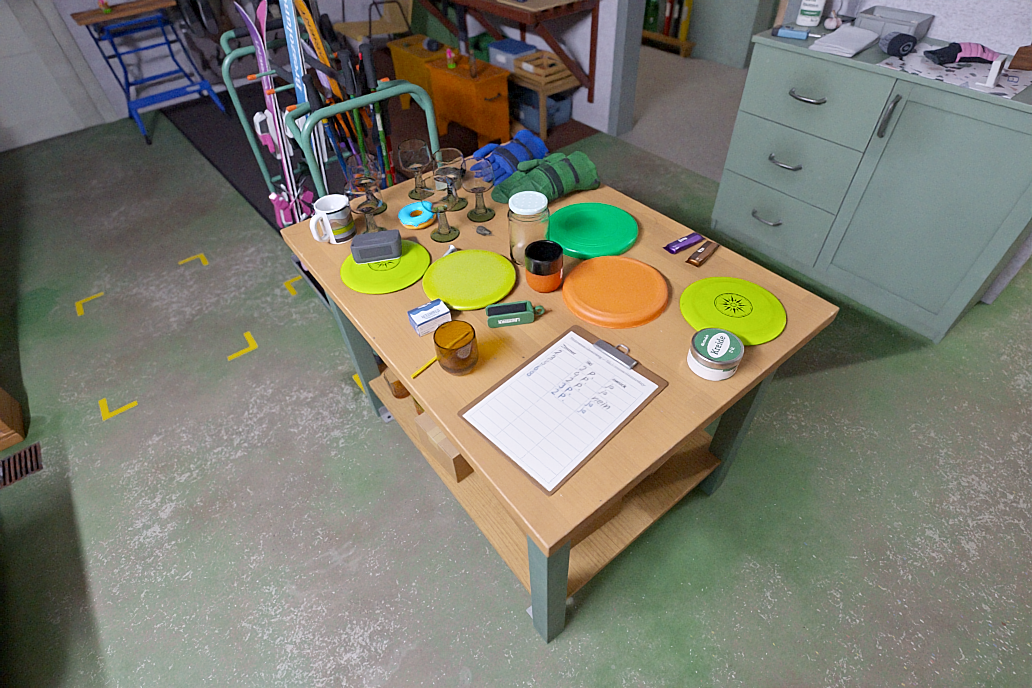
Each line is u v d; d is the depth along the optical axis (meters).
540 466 0.837
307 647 1.354
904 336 2.037
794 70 1.927
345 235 1.301
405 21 3.868
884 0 1.948
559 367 0.984
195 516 1.629
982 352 1.961
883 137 1.798
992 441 1.690
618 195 1.418
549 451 0.856
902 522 1.516
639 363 0.988
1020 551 1.440
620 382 0.952
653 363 0.986
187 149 3.553
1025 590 1.368
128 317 2.325
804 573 1.430
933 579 1.401
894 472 1.630
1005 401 1.799
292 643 1.362
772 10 3.967
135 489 1.706
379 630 1.377
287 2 1.372
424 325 1.050
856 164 1.910
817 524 1.525
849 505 1.561
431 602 1.421
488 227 1.335
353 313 1.124
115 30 3.724
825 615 1.353
